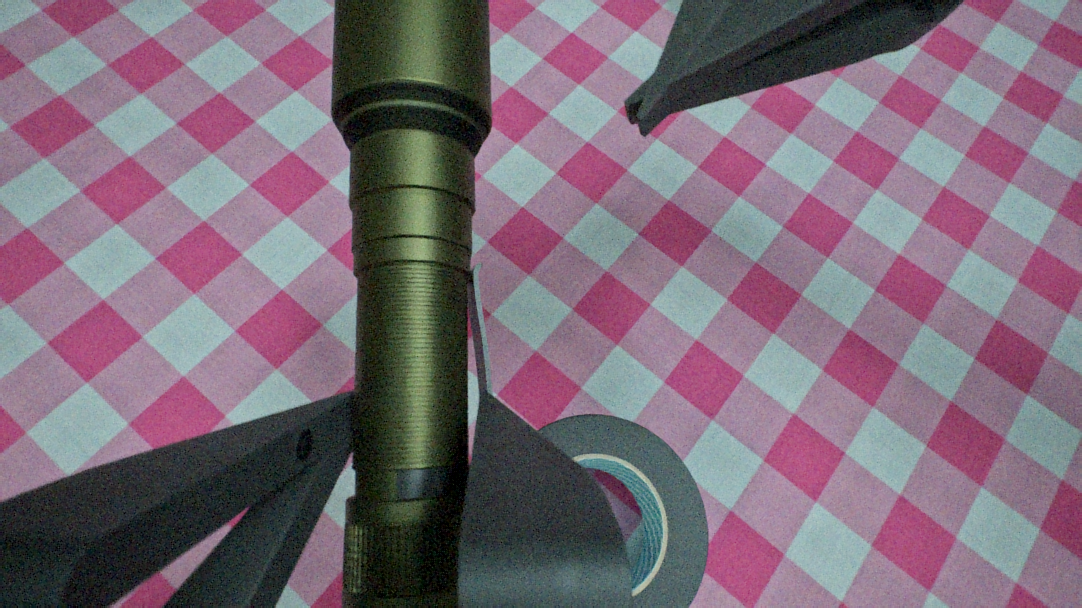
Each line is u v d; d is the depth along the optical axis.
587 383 0.317
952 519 0.304
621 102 0.388
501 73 0.390
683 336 0.331
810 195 0.372
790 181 0.375
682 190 0.366
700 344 0.330
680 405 0.316
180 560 0.273
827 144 0.387
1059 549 0.303
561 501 0.080
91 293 0.316
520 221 0.350
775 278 0.348
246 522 0.114
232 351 0.310
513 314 0.328
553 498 0.081
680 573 0.251
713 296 0.341
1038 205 0.381
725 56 0.118
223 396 0.301
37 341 0.305
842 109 0.399
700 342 0.330
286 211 0.342
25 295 0.313
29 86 0.360
